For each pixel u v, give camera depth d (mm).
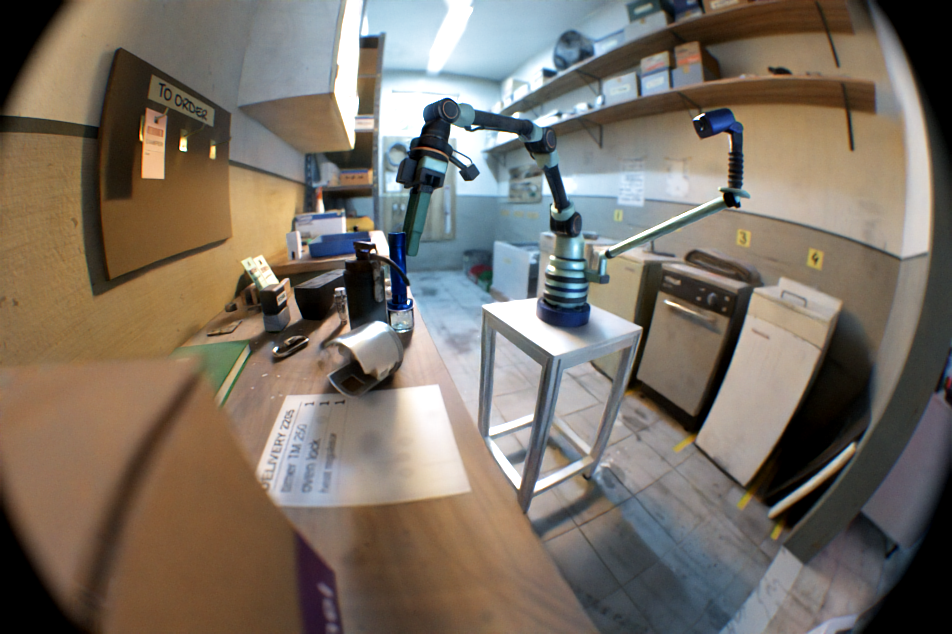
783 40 448
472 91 3846
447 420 269
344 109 853
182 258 382
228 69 401
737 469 841
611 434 1317
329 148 1275
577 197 2763
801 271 876
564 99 2597
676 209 1695
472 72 3592
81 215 116
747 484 768
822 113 469
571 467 988
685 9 825
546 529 856
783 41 453
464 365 1997
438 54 2876
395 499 180
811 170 679
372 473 201
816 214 722
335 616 85
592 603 548
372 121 1450
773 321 748
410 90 3603
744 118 981
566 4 1699
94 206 138
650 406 1497
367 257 350
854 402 466
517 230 4107
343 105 812
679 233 1710
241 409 248
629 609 492
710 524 698
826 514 295
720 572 485
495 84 3897
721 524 676
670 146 1602
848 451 318
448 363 2018
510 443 1306
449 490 192
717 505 770
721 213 1351
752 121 937
